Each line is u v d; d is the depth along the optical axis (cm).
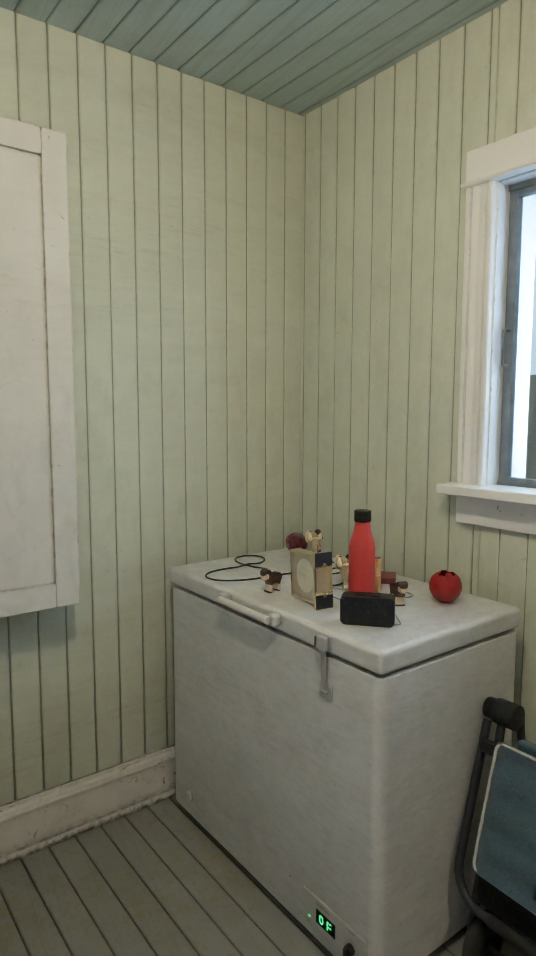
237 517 238.5
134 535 213.6
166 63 204.3
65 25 184.3
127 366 207.0
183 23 183.2
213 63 204.2
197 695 203.2
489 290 180.5
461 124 186.8
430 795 152.1
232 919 172.5
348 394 230.5
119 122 198.6
